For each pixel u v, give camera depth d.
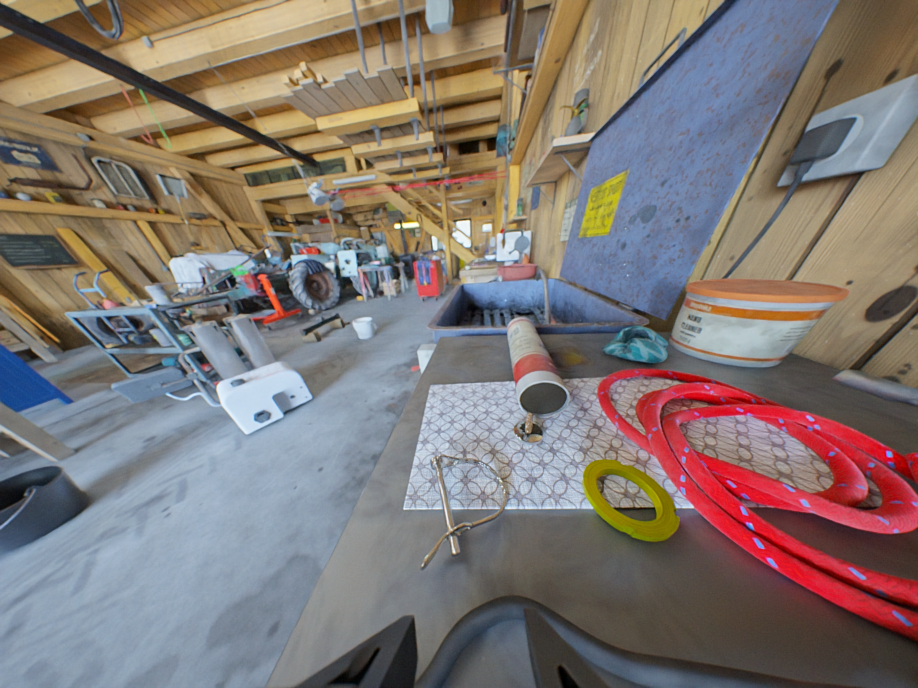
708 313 0.306
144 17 2.380
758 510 0.150
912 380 0.248
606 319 0.624
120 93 3.336
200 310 3.419
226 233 5.774
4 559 0.903
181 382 1.543
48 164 3.425
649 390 0.269
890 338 0.265
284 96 2.045
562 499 0.164
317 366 2.315
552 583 0.126
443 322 0.675
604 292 0.691
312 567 0.801
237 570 0.811
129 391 1.369
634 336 0.381
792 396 0.244
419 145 3.004
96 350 3.455
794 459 0.178
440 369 0.361
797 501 0.136
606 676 0.098
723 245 0.445
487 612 0.112
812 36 0.271
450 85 3.596
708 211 0.383
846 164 0.273
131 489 1.153
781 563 0.120
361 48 2.218
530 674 0.100
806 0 0.279
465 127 4.969
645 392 0.266
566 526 0.150
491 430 0.230
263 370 1.538
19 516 0.905
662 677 0.092
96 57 2.472
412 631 0.076
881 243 0.267
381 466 0.204
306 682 0.054
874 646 0.100
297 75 1.929
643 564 0.130
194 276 4.224
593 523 0.151
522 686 0.097
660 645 0.104
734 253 0.425
